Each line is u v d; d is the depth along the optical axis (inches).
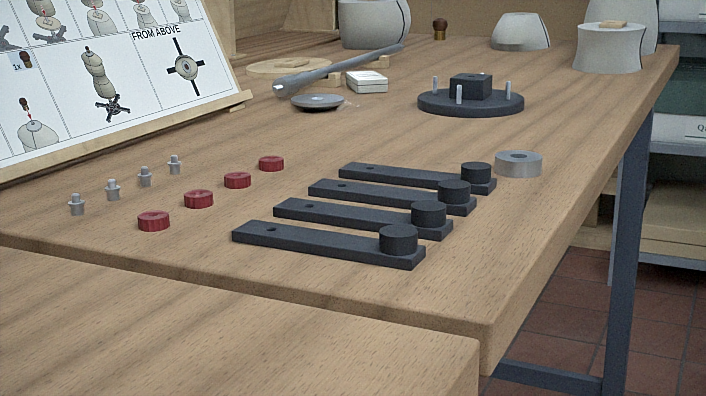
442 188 23.96
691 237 95.84
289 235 21.64
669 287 100.60
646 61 51.10
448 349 16.34
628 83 43.97
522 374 67.91
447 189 23.85
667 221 98.48
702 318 92.56
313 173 28.28
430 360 15.93
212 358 16.09
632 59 47.36
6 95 27.85
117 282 19.64
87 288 19.32
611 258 100.09
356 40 56.84
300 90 43.00
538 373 67.27
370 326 17.32
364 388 14.98
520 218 23.68
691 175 115.00
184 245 21.91
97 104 31.23
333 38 63.80
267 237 21.61
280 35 65.71
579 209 26.19
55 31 30.49
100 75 31.79
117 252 21.54
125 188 26.84
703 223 97.69
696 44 110.02
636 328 90.41
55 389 15.06
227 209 24.71
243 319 17.70
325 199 25.53
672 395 77.42
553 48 57.03
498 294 18.77
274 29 67.89
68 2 31.45
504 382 79.94
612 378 64.35
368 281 19.54
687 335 88.84
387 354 16.17
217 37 38.93
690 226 96.76
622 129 34.12
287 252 21.36
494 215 23.95
